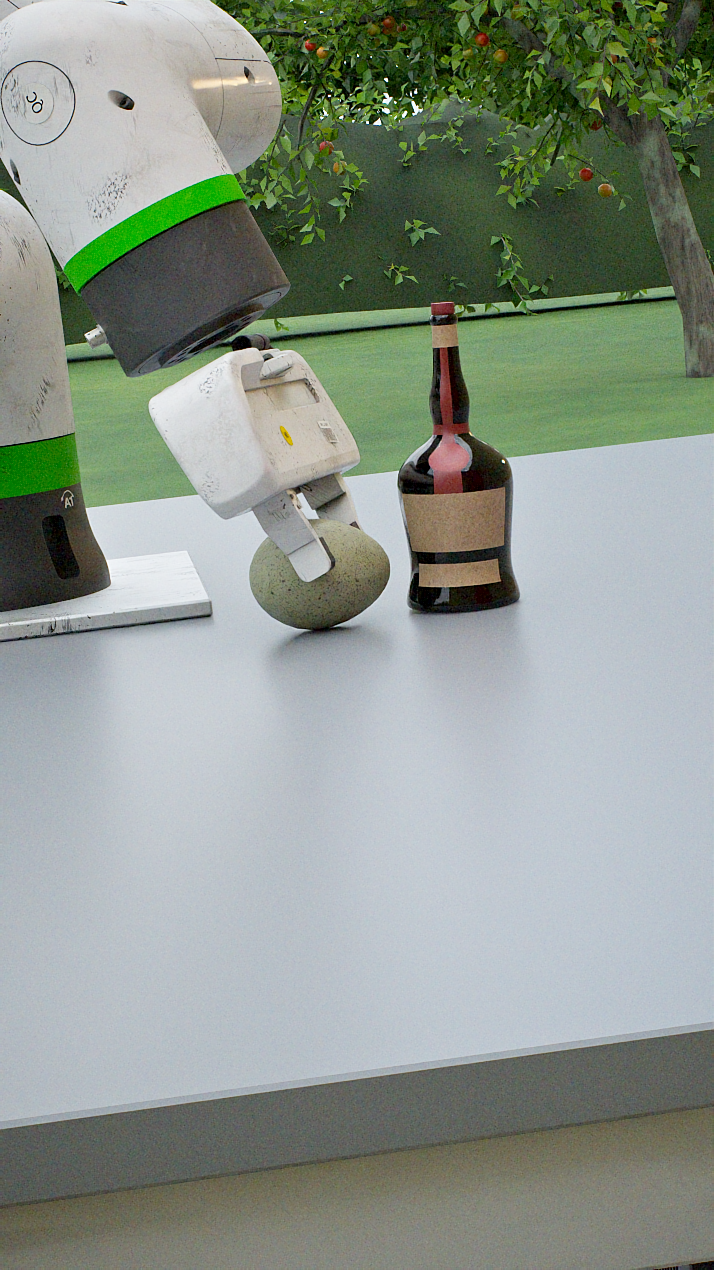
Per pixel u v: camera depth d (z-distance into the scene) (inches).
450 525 55.82
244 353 53.29
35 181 54.58
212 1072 26.63
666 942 29.50
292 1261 26.70
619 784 37.82
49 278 62.78
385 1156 26.66
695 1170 27.04
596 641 50.54
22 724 48.35
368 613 57.62
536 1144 26.81
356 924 31.74
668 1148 26.97
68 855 37.17
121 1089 26.41
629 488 77.15
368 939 31.00
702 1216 27.11
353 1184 26.66
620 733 41.47
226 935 31.89
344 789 39.56
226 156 59.18
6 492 61.69
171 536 77.88
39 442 62.18
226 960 30.77
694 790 36.91
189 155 54.33
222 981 29.91
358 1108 26.15
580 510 72.89
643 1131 26.92
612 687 45.51
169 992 29.70
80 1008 29.45
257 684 49.90
